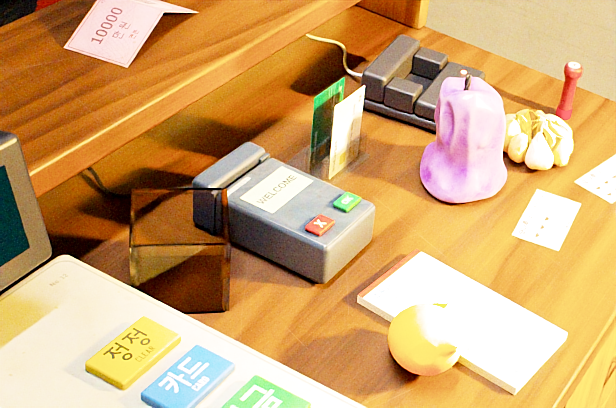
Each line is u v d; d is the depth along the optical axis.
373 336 0.954
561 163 1.201
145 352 0.799
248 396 0.782
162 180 1.078
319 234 0.969
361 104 1.121
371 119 1.232
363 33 1.389
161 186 1.071
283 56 1.309
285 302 0.969
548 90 1.353
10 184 0.748
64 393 0.767
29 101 0.921
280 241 0.982
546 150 1.184
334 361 0.922
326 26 1.387
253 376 0.799
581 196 1.181
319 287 0.993
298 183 1.028
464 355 0.942
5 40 0.990
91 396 0.769
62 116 0.912
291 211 0.993
